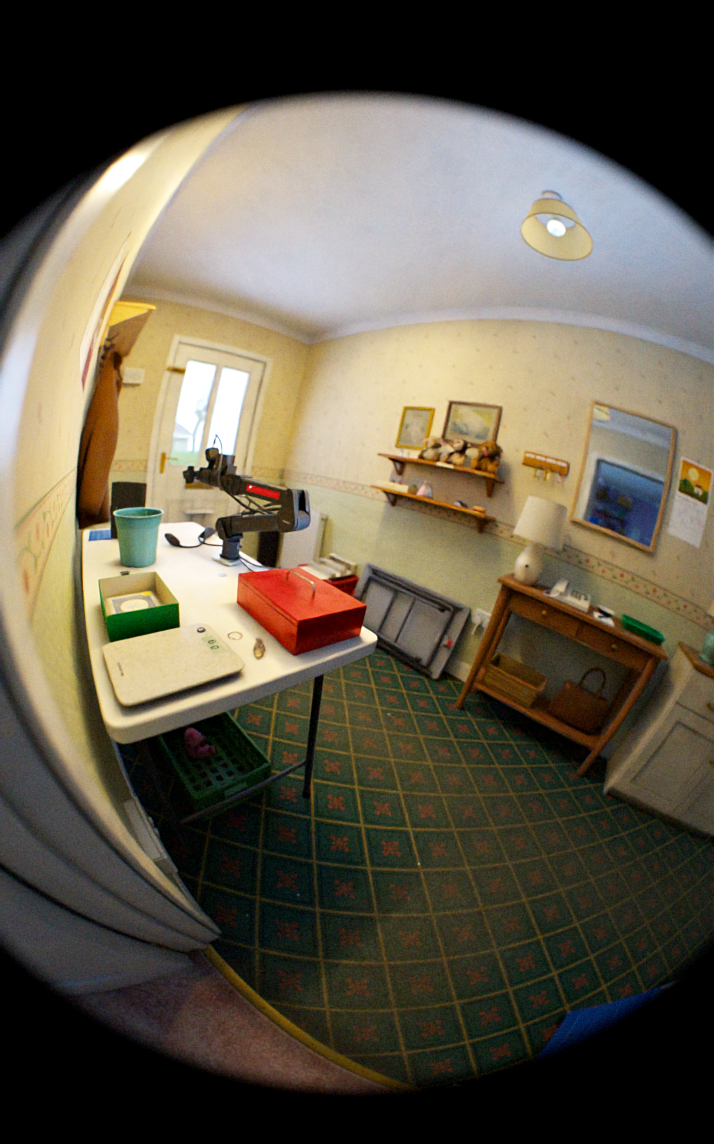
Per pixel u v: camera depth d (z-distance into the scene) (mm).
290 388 2552
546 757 1326
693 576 931
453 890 679
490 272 949
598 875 623
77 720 287
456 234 718
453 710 1641
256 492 860
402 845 852
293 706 1453
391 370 1934
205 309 1610
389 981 365
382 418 2068
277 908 564
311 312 1857
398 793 1078
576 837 834
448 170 304
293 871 700
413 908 617
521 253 701
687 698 771
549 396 1294
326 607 627
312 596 657
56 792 111
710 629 868
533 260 716
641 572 1145
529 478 1492
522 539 1583
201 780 923
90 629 471
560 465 1346
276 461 2821
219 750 1080
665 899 349
